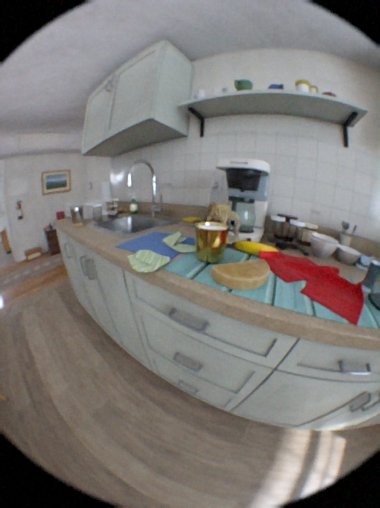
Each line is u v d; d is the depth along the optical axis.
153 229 0.662
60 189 2.326
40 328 0.812
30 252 1.855
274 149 0.607
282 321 0.209
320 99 0.290
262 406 0.362
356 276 0.321
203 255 0.369
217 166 0.489
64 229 0.664
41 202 2.016
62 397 0.404
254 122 0.602
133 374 0.744
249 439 0.364
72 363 0.669
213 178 0.811
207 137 0.746
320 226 0.595
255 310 0.231
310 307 0.224
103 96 0.628
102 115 0.681
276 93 0.363
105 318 0.772
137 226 0.978
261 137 0.614
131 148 0.992
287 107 0.439
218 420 0.502
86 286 0.799
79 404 0.420
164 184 0.990
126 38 0.245
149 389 0.665
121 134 0.677
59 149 1.824
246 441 0.355
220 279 0.289
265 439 0.343
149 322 0.482
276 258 0.425
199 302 0.283
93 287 0.688
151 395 0.628
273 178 0.662
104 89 0.605
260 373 0.301
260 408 0.373
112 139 0.730
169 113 0.604
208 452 0.310
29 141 0.998
